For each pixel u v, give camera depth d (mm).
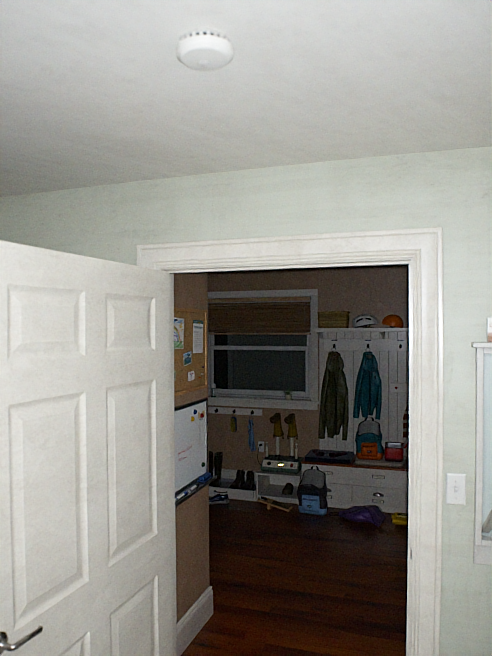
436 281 1951
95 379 1831
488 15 1085
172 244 2295
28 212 2571
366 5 1059
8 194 2574
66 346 1703
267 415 5961
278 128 1746
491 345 1830
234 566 4012
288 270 5876
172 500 2402
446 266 1956
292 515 5114
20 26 1122
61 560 1662
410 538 2036
